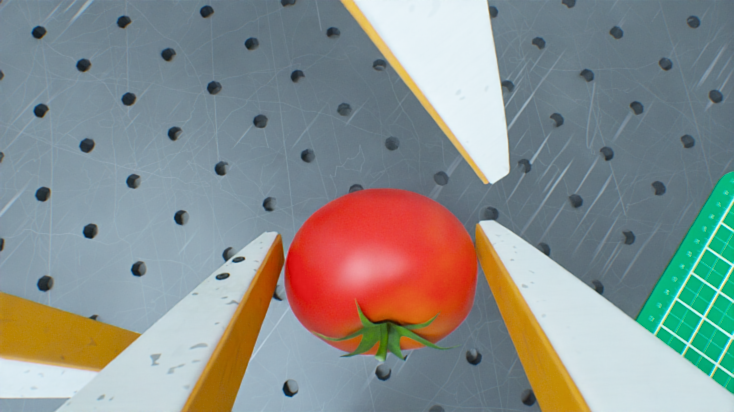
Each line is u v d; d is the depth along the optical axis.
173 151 0.358
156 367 0.076
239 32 0.378
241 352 0.092
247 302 0.098
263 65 0.374
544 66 0.380
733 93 0.379
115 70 0.370
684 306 0.344
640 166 0.366
